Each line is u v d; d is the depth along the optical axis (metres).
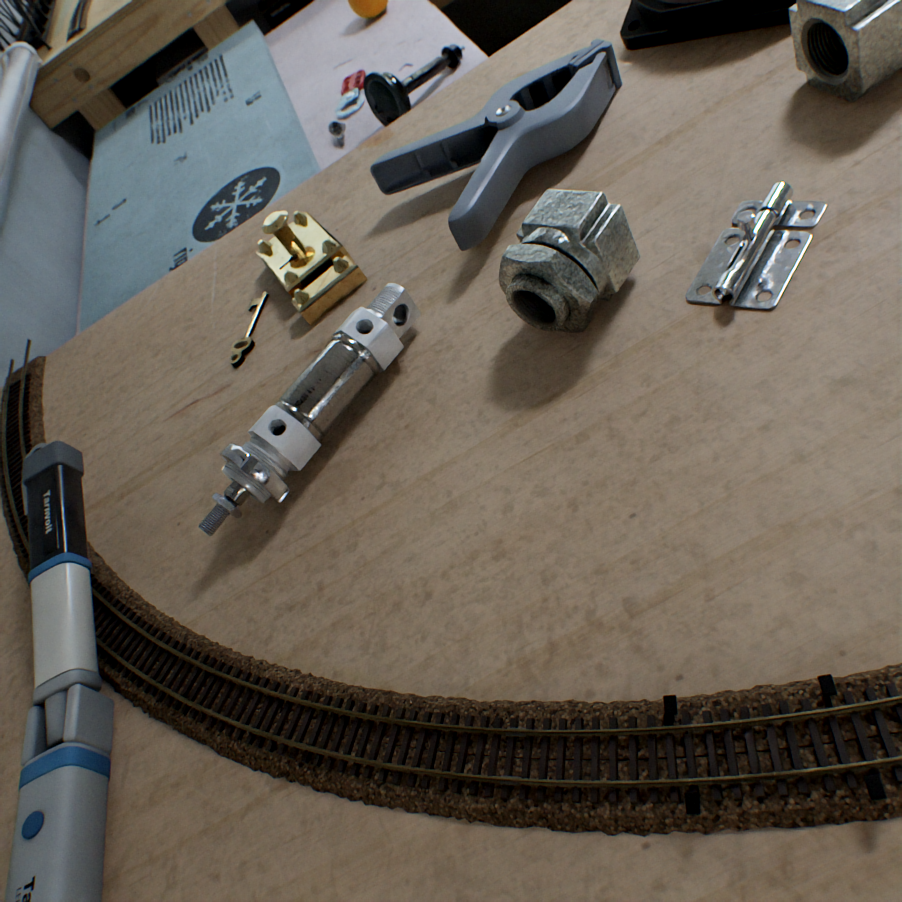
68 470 0.473
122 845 0.358
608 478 0.351
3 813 0.403
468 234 0.467
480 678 0.324
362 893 0.295
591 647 0.309
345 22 1.319
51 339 1.075
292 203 0.649
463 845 0.288
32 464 0.476
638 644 0.301
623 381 0.379
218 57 1.427
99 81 1.458
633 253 0.404
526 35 0.629
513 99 0.541
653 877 0.255
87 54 1.424
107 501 0.523
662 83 0.506
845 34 0.388
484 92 0.607
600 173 0.481
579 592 0.325
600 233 0.380
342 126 1.065
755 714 0.264
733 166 0.430
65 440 0.596
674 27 0.513
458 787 0.295
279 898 0.309
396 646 0.351
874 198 0.373
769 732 0.257
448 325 0.464
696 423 0.346
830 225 0.376
